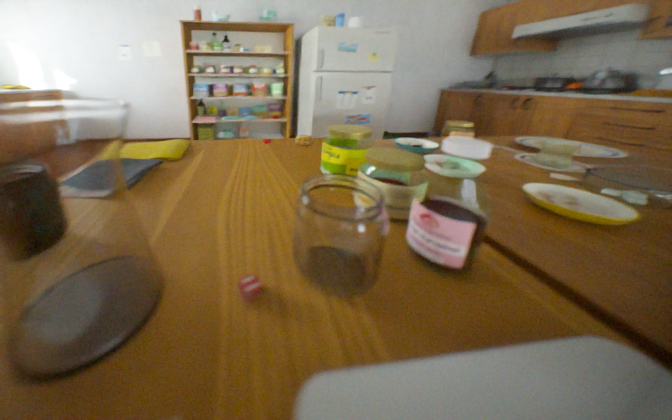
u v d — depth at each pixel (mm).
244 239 260
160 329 167
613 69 1730
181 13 2088
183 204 332
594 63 1823
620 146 1349
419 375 132
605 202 334
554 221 316
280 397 131
